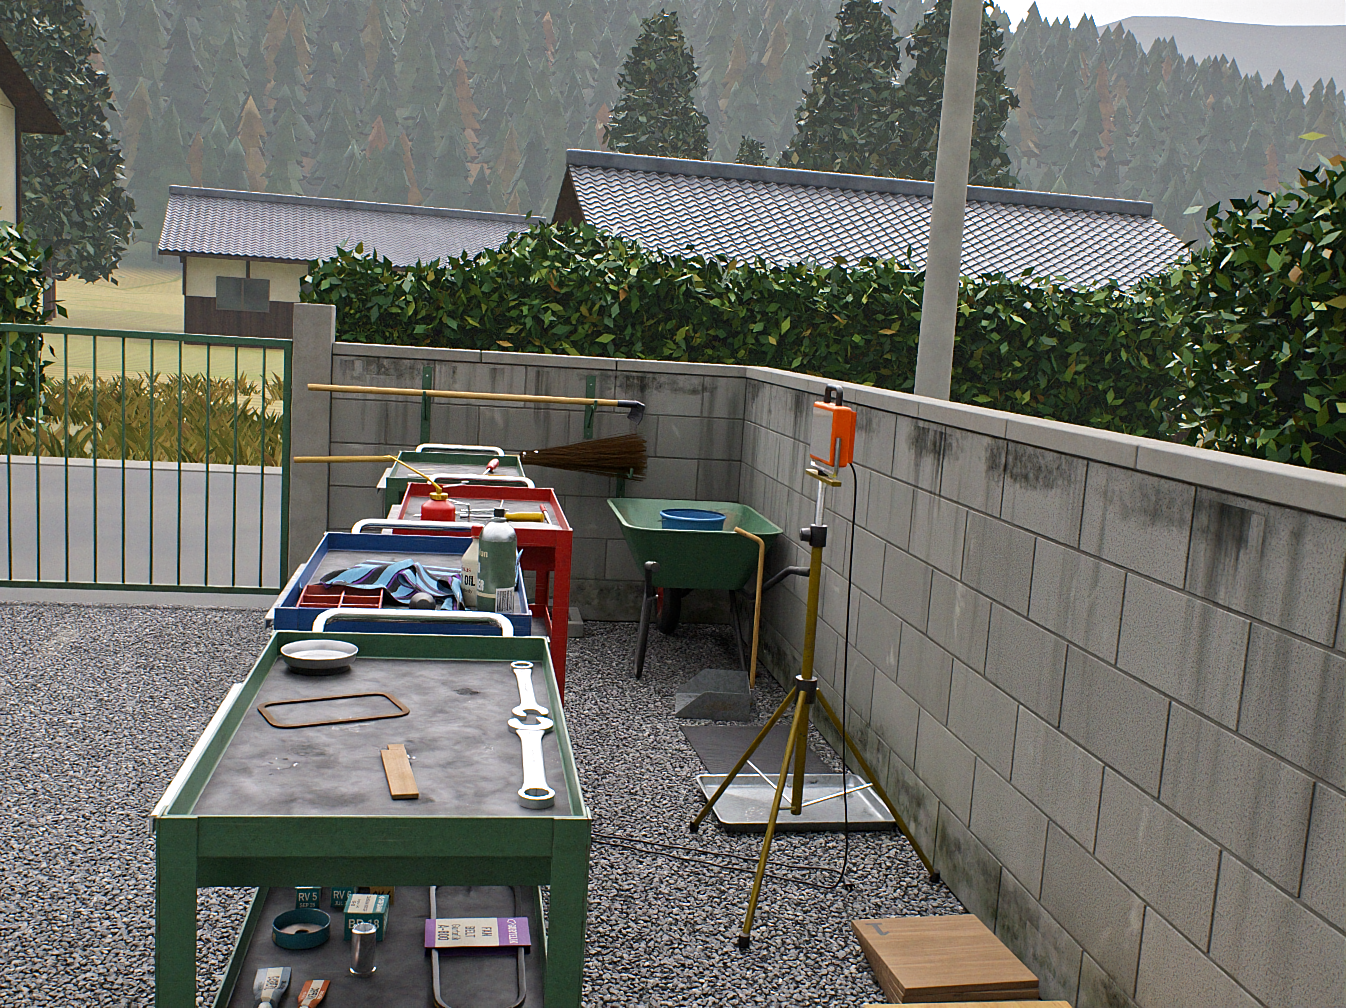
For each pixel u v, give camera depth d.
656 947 2.858
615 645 5.487
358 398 5.599
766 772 4.011
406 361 5.605
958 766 3.215
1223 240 4.561
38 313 12.335
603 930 2.919
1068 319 12.837
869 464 4.020
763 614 5.343
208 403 5.553
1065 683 2.668
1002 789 2.953
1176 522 2.277
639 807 3.683
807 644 3.131
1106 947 2.459
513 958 1.819
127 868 3.090
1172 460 2.283
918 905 3.148
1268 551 2.014
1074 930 2.587
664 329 12.035
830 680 4.347
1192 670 2.209
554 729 1.722
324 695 1.808
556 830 1.315
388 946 1.831
